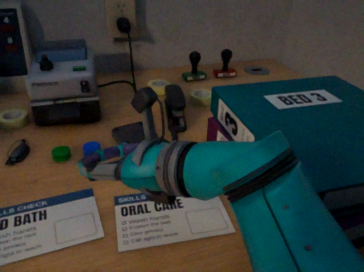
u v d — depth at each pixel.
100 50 0.882
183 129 0.639
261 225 0.211
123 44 0.894
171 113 0.692
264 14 0.981
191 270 0.377
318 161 0.397
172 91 0.669
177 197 0.478
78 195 0.476
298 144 0.428
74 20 0.825
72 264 0.379
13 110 0.661
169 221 0.437
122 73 0.906
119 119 0.680
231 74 0.895
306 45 0.959
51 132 0.629
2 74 0.756
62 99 0.634
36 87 0.596
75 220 0.434
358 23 0.775
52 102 0.618
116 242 0.408
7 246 0.396
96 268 0.376
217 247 0.406
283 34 1.036
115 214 0.446
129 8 0.813
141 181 0.344
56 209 0.451
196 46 0.964
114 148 0.417
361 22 0.767
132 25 0.836
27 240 0.404
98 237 0.411
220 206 0.464
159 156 0.335
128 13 0.818
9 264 0.377
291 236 0.189
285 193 0.222
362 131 0.462
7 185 0.494
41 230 0.418
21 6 0.750
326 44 0.882
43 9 0.792
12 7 0.737
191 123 0.674
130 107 0.729
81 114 0.646
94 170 0.378
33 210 0.448
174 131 0.625
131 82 0.853
